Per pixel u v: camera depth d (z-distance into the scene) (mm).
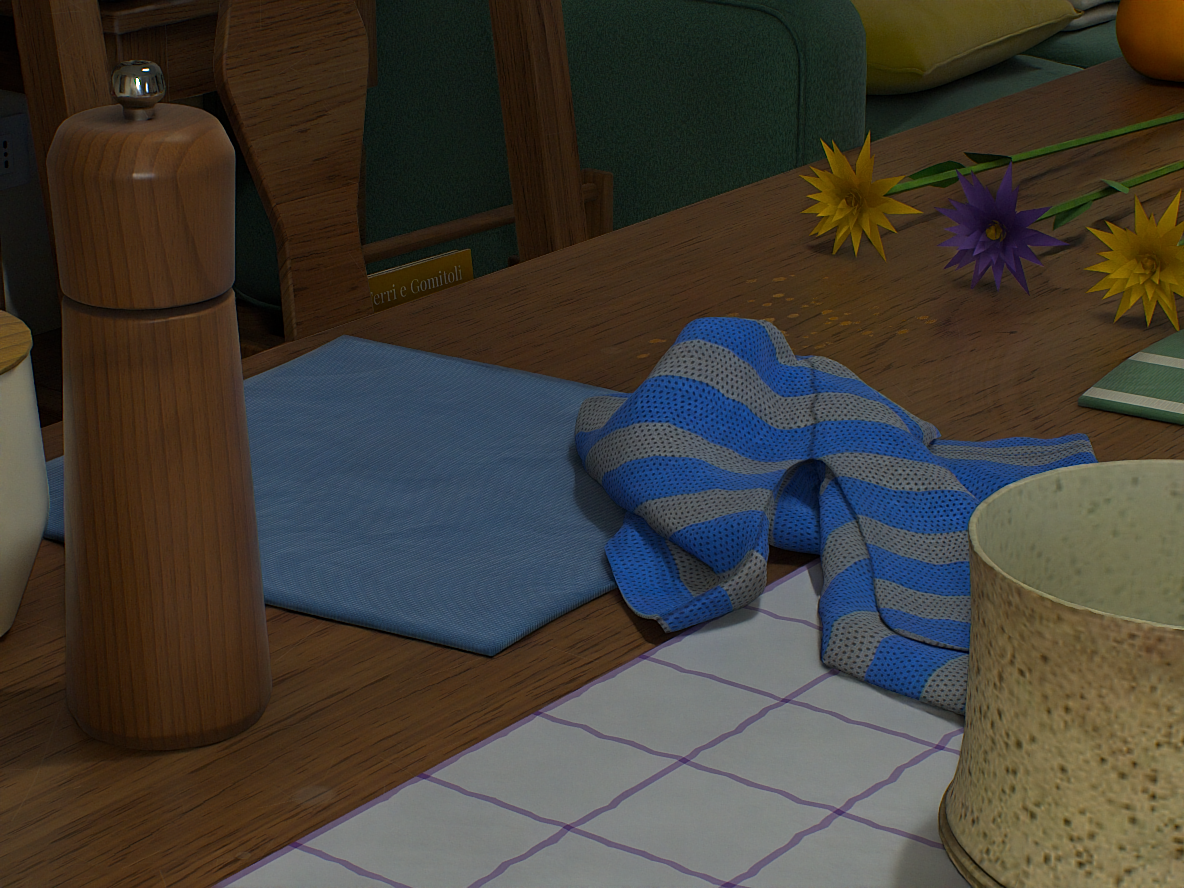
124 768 730
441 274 2803
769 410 905
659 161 2808
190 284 706
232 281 722
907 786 719
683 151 2787
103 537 724
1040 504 696
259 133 1604
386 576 848
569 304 1131
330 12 1641
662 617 806
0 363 773
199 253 705
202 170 698
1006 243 1137
